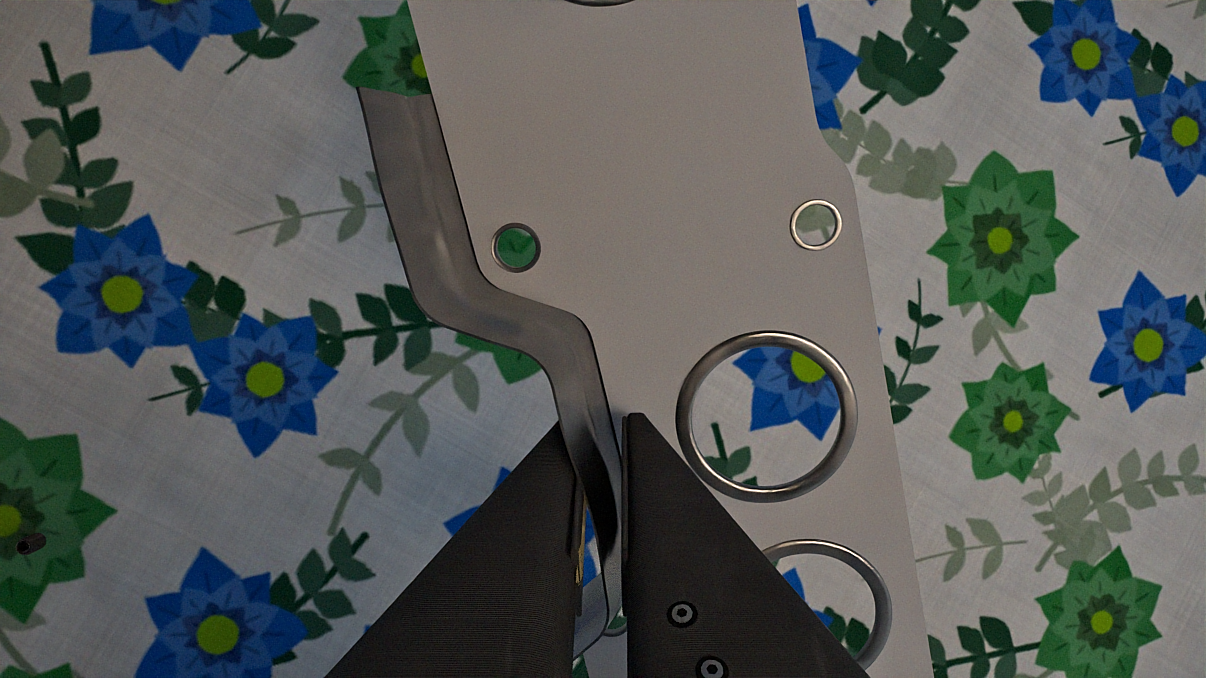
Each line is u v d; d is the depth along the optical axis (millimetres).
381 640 119
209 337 374
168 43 369
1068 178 439
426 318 389
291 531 381
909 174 425
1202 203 451
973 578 434
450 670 114
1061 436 440
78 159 364
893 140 423
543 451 156
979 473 433
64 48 363
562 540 137
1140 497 448
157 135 369
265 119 376
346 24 381
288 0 377
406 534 389
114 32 366
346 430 384
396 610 124
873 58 421
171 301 371
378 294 385
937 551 430
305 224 380
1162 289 448
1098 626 446
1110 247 443
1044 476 439
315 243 380
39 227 362
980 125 430
